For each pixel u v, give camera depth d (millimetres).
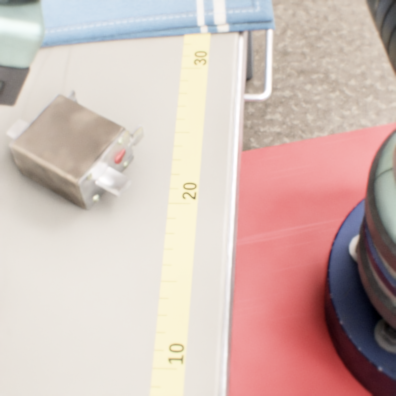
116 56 607
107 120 541
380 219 541
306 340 662
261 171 742
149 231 533
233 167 556
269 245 705
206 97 583
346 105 1707
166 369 487
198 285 513
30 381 489
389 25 411
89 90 593
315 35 1804
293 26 1820
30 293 517
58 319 507
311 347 658
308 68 1760
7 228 541
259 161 747
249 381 648
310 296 680
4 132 579
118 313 507
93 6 627
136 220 538
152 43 611
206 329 498
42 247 533
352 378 644
